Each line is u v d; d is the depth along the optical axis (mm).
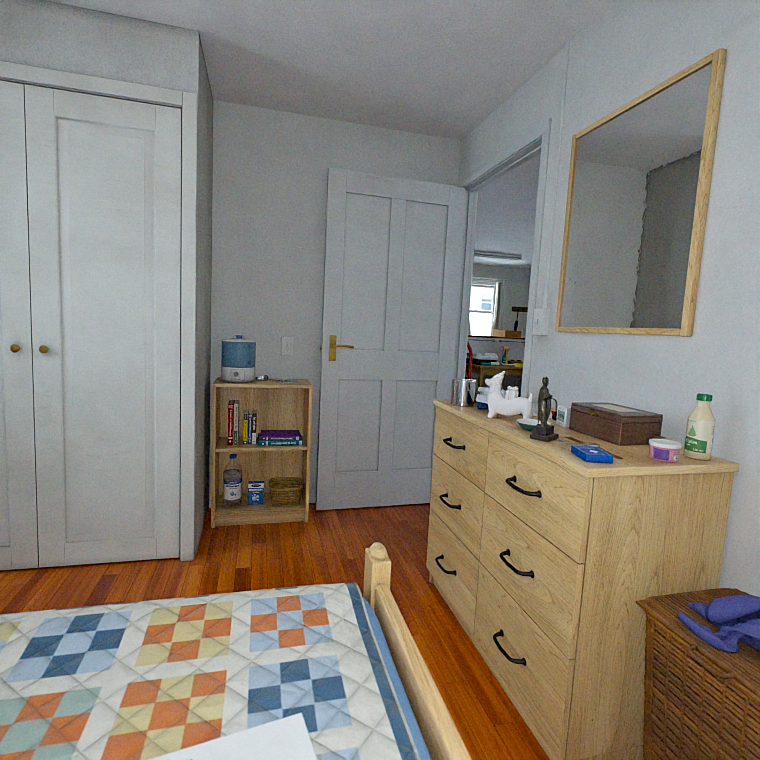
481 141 2675
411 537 2555
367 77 2263
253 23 1896
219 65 2222
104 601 1850
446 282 2906
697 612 1051
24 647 798
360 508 2925
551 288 2001
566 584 1156
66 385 1997
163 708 695
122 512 2108
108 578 2012
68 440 2023
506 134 2401
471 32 1883
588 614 1139
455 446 1742
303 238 2781
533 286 2109
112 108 1915
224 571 2114
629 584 1161
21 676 742
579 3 1689
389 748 649
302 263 2797
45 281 1927
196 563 2171
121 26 1888
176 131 1984
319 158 2751
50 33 1832
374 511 2889
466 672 1563
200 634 857
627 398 1576
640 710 1220
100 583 1971
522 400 1584
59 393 1987
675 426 1392
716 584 1236
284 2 1762
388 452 2929
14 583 1940
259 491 2665
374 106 2557
